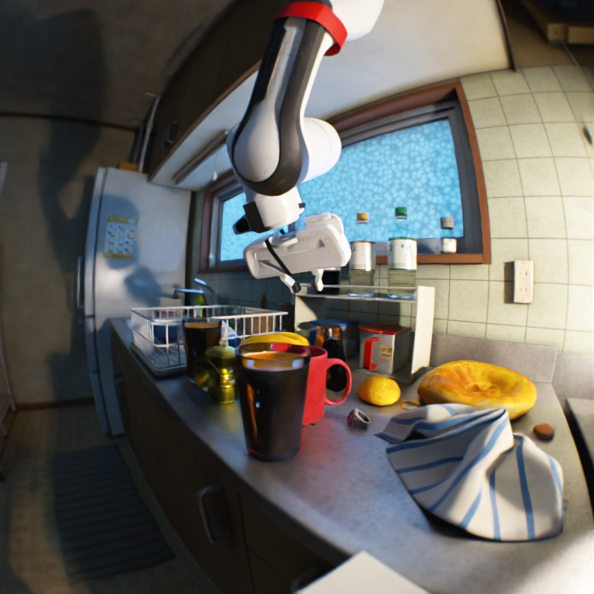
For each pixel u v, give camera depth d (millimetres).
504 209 452
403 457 235
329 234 395
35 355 1268
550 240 380
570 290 351
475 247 551
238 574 285
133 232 1320
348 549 127
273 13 470
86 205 1515
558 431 208
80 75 844
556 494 100
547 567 51
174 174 1243
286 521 166
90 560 392
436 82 514
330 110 743
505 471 162
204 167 1196
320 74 562
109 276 1237
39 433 988
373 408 375
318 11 148
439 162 615
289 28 168
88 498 694
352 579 89
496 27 239
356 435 298
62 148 1256
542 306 402
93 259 1162
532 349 405
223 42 697
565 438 188
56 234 1364
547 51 242
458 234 601
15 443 783
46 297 1344
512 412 260
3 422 888
